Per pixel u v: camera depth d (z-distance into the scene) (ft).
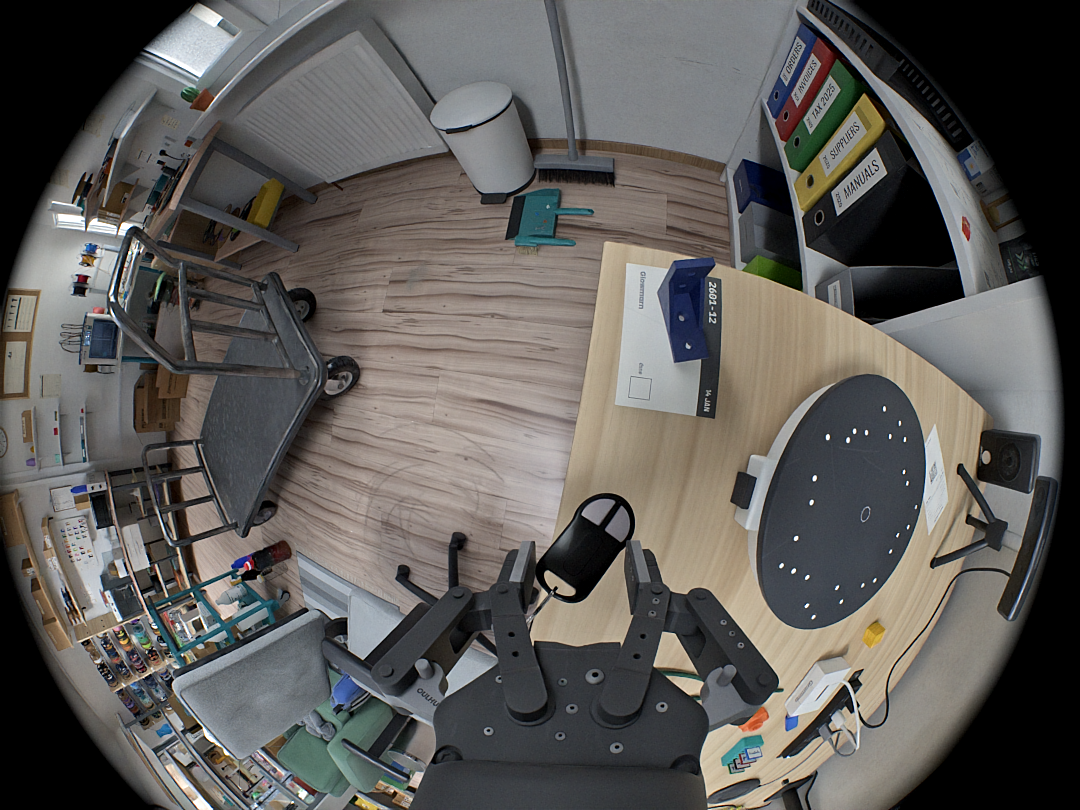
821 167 0.807
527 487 3.216
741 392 0.585
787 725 0.508
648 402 0.632
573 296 2.997
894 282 0.701
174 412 5.209
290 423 2.745
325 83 1.263
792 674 0.548
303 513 4.033
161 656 3.387
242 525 3.211
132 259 2.483
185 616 4.762
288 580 4.350
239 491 3.149
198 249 3.254
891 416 0.381
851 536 0.421
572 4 0.760
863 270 0.811
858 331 0.484
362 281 3.537
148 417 4.217
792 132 0.967
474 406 3.286
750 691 0.175
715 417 0.602
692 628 0.325
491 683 0.248
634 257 0.616
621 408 0.647
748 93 1.160
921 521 0.415
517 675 0.236
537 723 0.196
